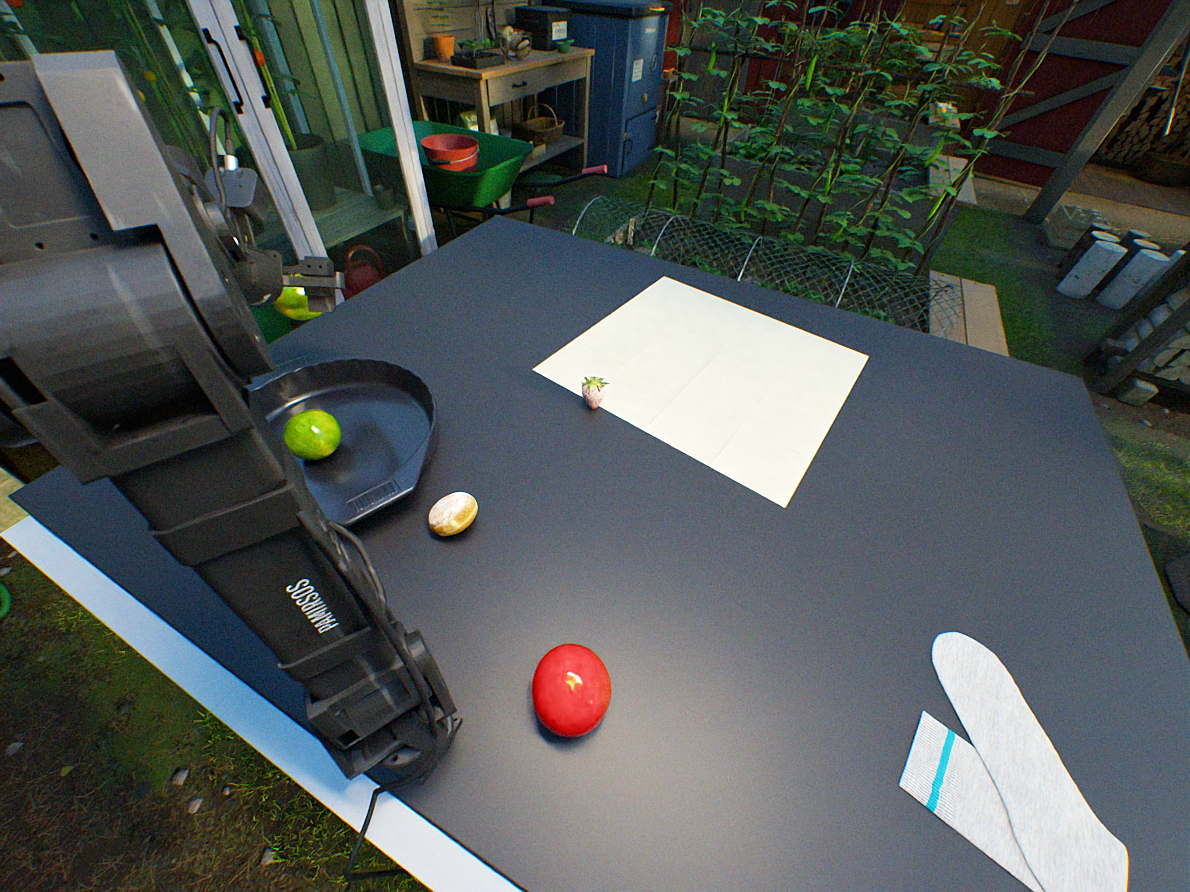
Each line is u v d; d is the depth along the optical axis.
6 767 0.988
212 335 0.172
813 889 0.338
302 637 0.247
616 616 0.472
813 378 0.759
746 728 0.408
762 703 0.423
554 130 3.329
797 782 0.383
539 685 0.376
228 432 0.180
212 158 0.371
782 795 0.376
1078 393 0.772
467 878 0.335
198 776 1.001
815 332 0.855
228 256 0.347
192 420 0.173
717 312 0.884
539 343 0.786
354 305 0.837
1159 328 1.904
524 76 2.664
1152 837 0.366
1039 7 3.651
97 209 0.165
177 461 0.178
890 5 4.067
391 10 2.405
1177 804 0.382
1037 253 3.225
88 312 0.145
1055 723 0.422
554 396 0.696
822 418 0.694
